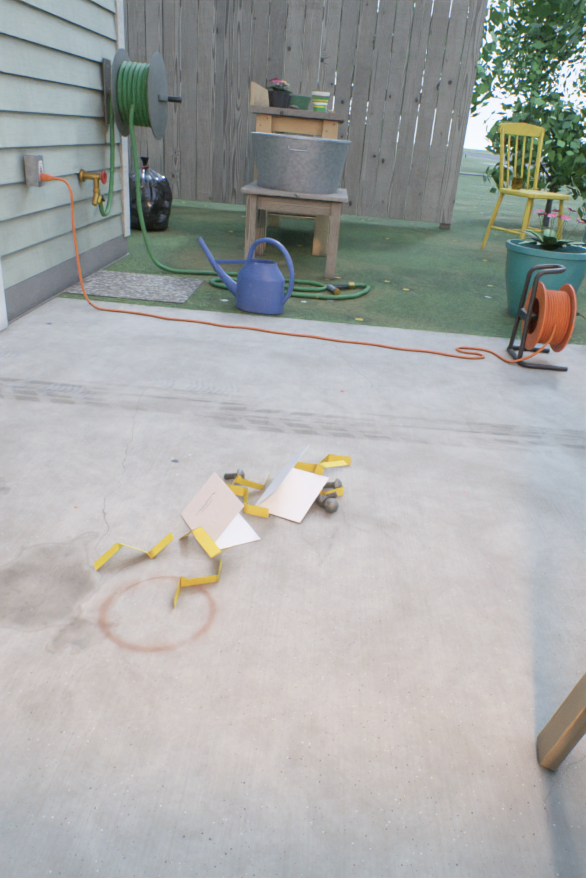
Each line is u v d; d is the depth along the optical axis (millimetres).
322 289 3207
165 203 4469
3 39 2146
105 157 3188
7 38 2173
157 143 5759
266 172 3409
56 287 2735
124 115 3070
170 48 5452
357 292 3179
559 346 2391
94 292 2814
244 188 3324
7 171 2239
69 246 2843
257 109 3773
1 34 2134
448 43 5375
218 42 5423
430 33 5349
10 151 2261
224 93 5579
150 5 5329
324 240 4100
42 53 2431
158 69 3060
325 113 3770
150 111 2993
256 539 1240
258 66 5487
